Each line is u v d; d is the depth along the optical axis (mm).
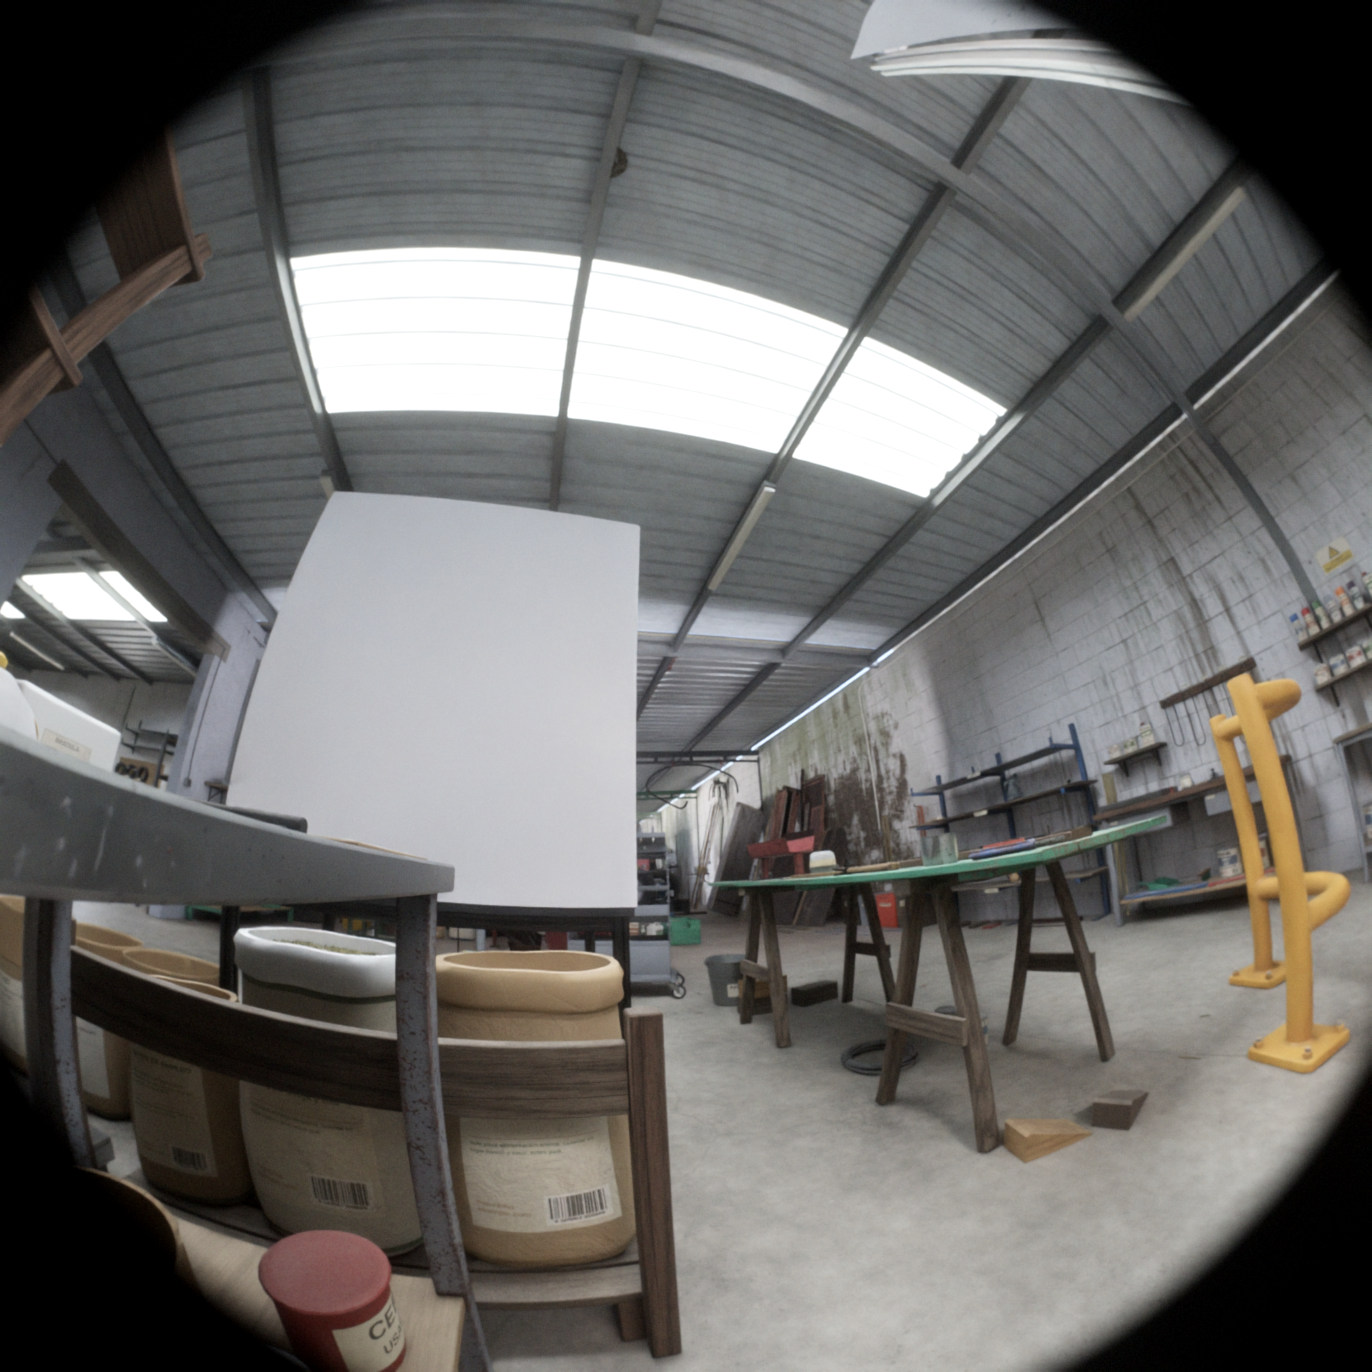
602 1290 315
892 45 122
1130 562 2771
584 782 980
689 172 1236
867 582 4485
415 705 914
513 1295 280
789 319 1981
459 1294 198
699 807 13410
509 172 1111
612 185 1251
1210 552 2065
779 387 2426
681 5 507
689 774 12383
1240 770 1012
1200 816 2097
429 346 1838
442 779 879
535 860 883
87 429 1121
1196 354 1584
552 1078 420
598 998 568
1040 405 2227
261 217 819
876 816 5970
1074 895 3044
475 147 973
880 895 4999
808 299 1857
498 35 470
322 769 792
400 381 1984
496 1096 392
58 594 2306
